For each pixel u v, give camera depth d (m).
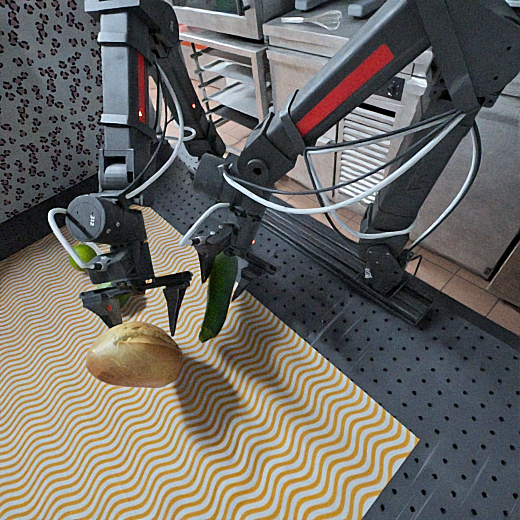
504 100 0.973
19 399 0.565
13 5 0.709
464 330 0.543
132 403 0.535
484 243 1.308
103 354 0.420
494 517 0.391
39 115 0.840
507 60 0.273
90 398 0.550
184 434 0.495
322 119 0.368
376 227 0.467
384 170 1.472
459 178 1.227
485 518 0.392
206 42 1.745
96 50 0.849
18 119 0.816
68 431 0.519
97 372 0.417
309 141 0.391
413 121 0.375
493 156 1.097
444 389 0.489
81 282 0.723
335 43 1.253
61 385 0.572
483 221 1.257
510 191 1.122
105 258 0.427
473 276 1.531
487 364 0.504
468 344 0.527
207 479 0.453
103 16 0.456
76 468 0.483
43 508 0.456
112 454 0.489
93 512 0.446
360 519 0.405
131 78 0.462
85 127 0.925
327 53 1.339
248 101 2.152
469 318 0.559
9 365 0.611
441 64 0.282
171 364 0.465
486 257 1.338
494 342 0.524
